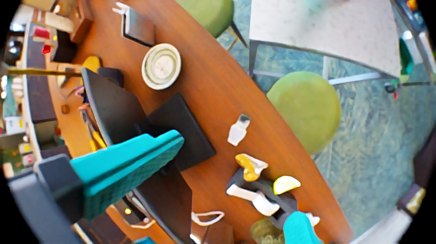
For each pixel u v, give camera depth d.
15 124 0.649
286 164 0.256
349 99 0.946
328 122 0.437
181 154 0.288
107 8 0.325
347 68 0.926
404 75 0.575
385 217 0.816
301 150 0.248
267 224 0.258
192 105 0.286
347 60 0.315
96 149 0.366
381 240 0.794
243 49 1.112
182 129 0.282
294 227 0.072
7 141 0.514
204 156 0.278
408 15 0.283
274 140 0.258
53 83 0.453
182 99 0.279
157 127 0.291
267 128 0.259
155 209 0.115
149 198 0.119
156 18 0.288
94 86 0.127
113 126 0.134
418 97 0.669
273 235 0.228
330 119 0.434
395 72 0.247
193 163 0.284
